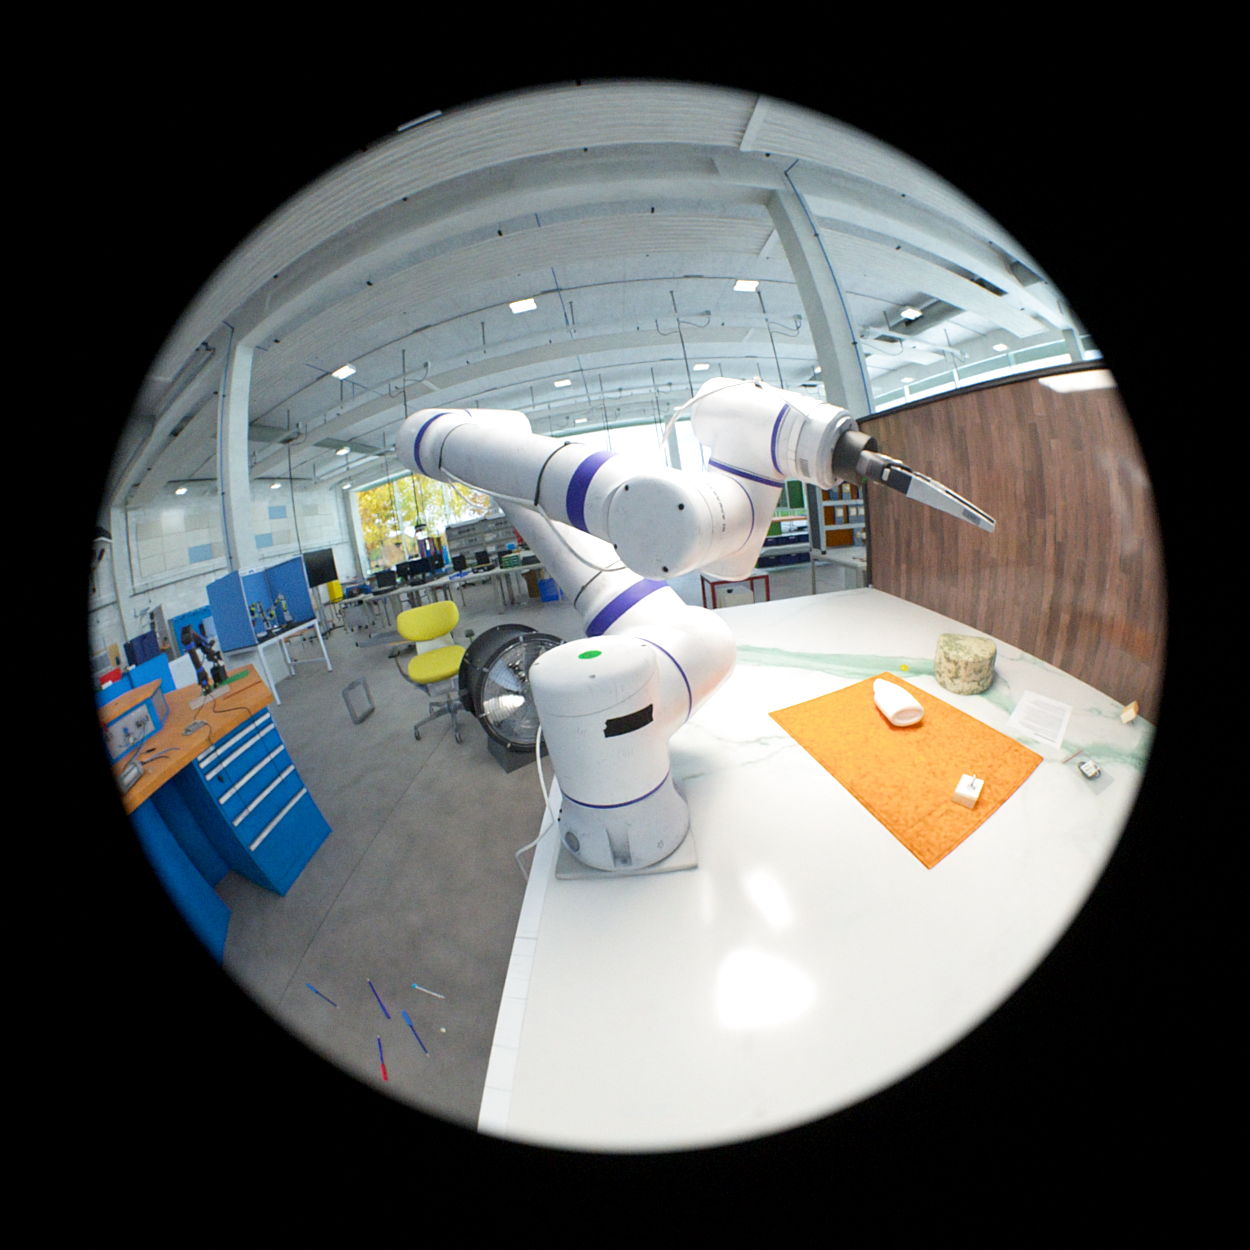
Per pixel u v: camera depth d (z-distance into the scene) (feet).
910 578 4.220
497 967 2.920
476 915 3.678
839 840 1.387
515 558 21.772
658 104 3.769
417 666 8.420
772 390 1.160
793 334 25.507
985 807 1.160
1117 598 1.128
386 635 16.357
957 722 1.851
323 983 2.006
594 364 36.225
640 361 37.014
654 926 1.175
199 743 2.642
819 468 1.112
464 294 17.889
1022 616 2.326
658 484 1.009
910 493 0.834
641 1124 0.346
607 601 1.858
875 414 4.064
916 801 1.415
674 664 1.635
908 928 0.822
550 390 42.361
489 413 2.243
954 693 2.175
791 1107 0.311
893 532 4.436
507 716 6.706
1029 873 0.694
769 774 1.975
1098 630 1.361
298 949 2.352
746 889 1.275
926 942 0.723
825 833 1.455
